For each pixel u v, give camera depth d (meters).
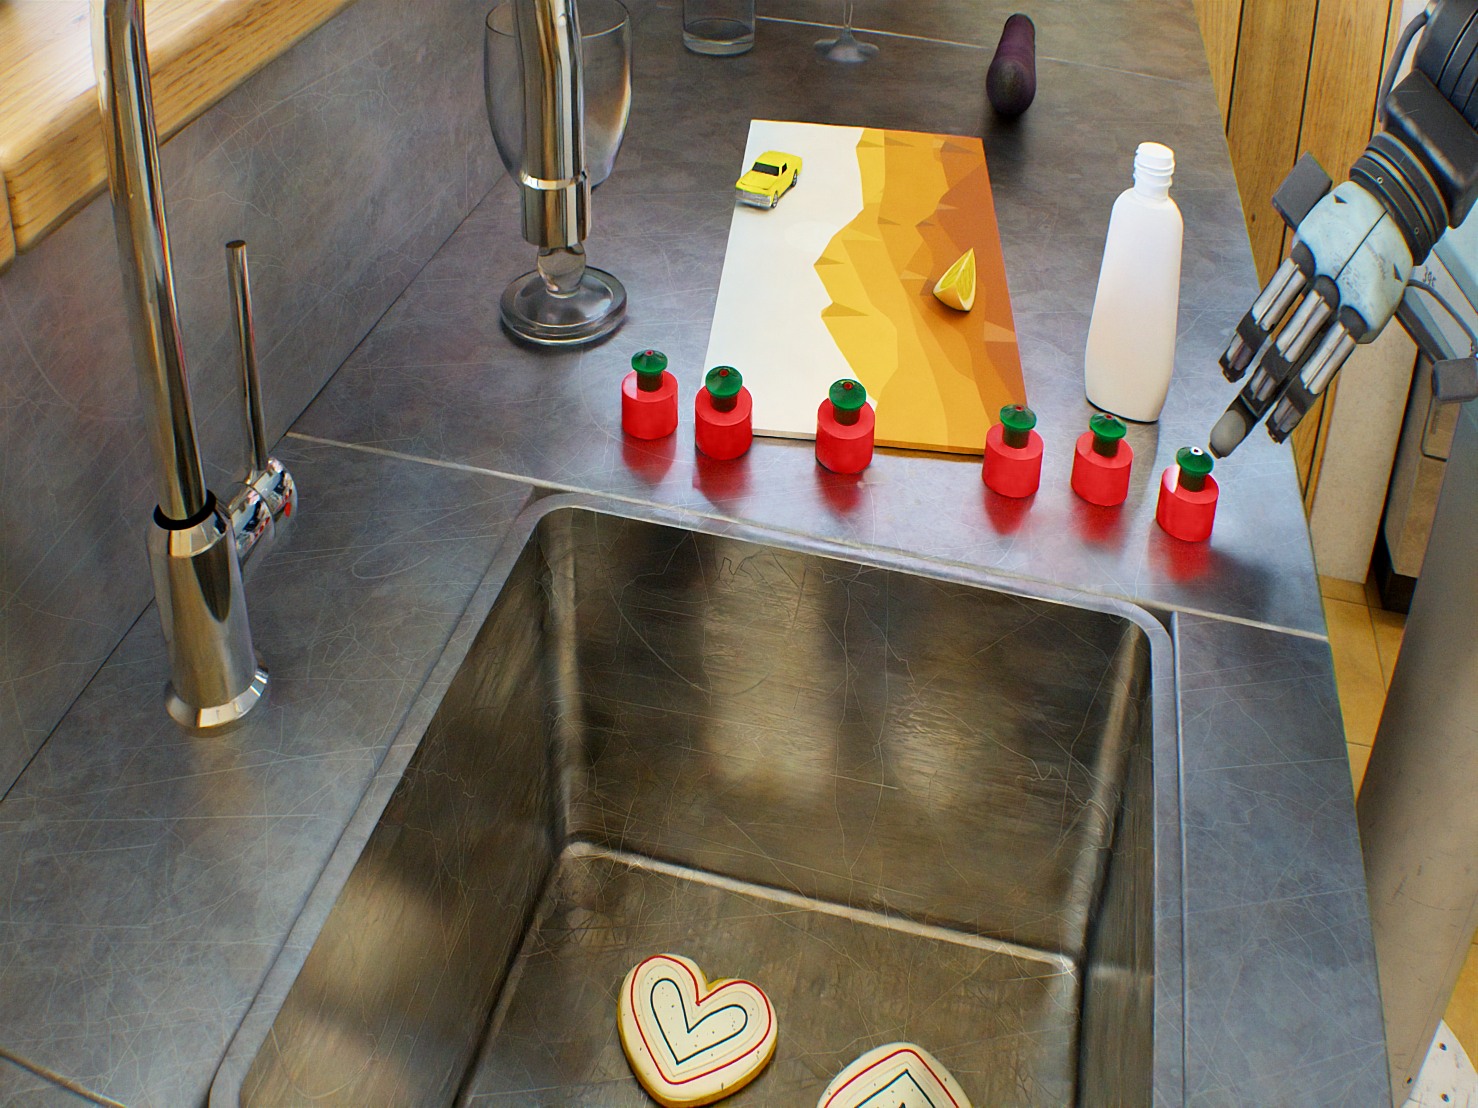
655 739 0.797
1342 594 2.263
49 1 0.672
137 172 0.502
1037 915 0.776
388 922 0.592
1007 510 0.743
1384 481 2.197
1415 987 1.232
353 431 0.796
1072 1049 0.734
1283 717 0.619
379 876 0.577
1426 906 1.190
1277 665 0.647
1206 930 0.525
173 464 0.558
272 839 0.558
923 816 0.767
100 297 0.602
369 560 0.703
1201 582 0.697
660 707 0.786
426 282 0.940
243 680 0.609
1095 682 0.699
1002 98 1.154
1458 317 0.669
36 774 0.579
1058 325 0.906
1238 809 0.575
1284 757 0.599
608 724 0.803
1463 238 0.994
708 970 0.779
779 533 0.726
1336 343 0.672
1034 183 1.090
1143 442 0.798
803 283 0.933
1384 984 1.246
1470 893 1.176
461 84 0.980
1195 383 0.853
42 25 0.637
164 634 0.592
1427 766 1.148
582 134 0.454
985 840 0.763
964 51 1.345
